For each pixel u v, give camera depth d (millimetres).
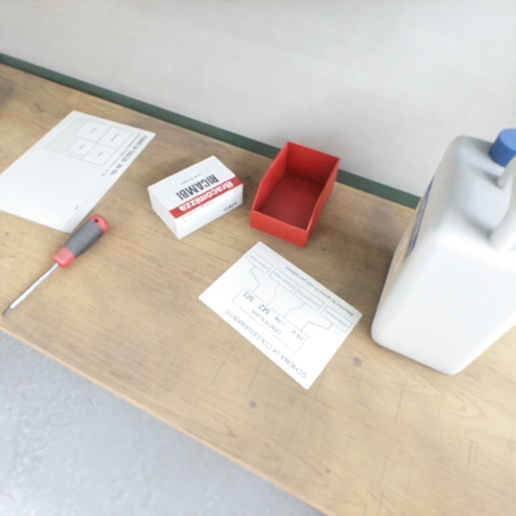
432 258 396
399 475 463
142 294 594
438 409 512
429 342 494
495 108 589
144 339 550
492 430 499
